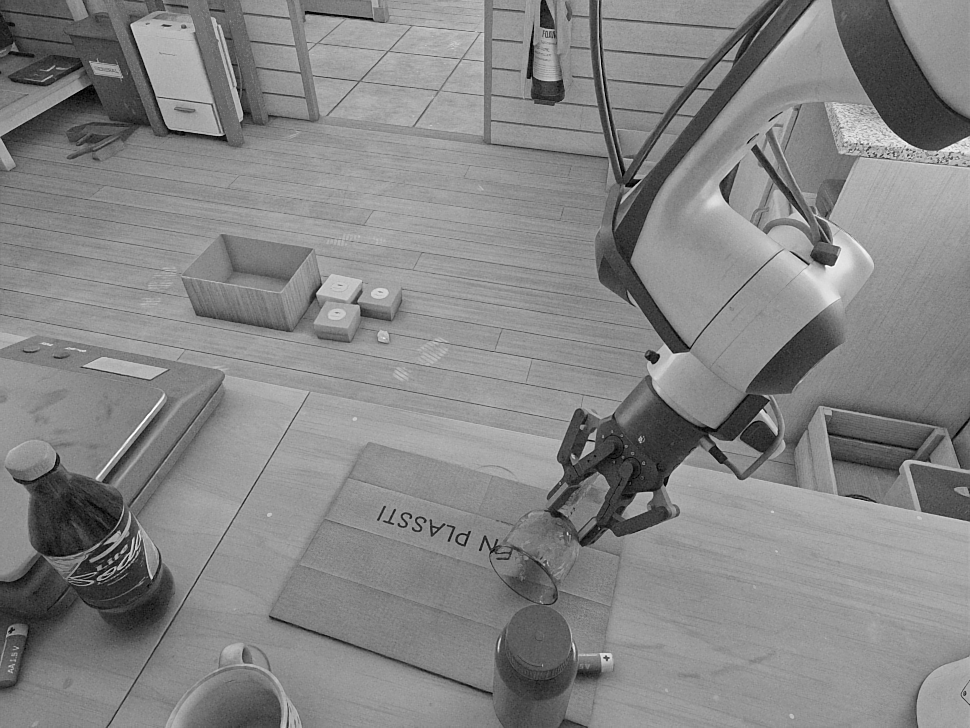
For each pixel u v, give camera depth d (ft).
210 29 9.169
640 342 7.187
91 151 10.122
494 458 2.405
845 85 1.045
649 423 1.841
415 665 1.869
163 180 9.546
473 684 1.834
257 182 9.547
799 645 1.937
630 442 1.967
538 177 9.742
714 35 8.667
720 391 1.734
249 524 2.202
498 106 10.011
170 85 9.827
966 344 5.031
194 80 9.670
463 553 2.117
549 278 7.994
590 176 9.775
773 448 1.797
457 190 9.455
